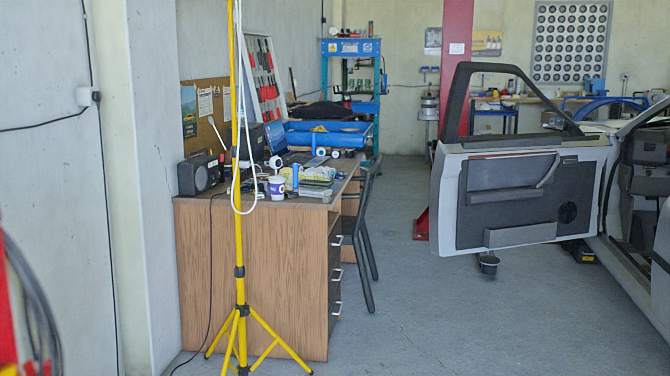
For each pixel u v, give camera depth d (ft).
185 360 8.603
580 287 11.381
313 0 20.479
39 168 6.046
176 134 8.399
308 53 19.933
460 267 12.439
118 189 7.386
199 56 10.251
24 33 5.745
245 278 8.433
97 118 7.095
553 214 10.787
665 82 24.233
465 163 9.868
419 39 25.302
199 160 8.516
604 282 11.638
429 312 10.245
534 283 11.574
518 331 9.547
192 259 8.491
